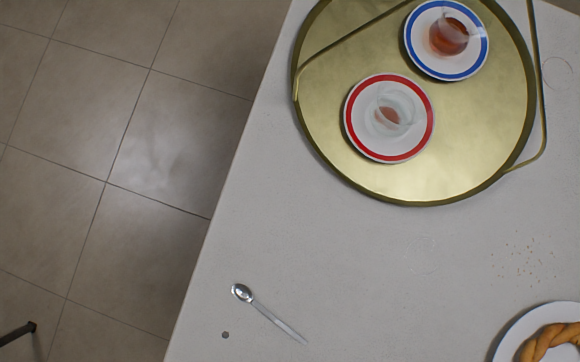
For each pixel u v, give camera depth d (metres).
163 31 1.395
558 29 0.633
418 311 0.585
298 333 0.583
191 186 1.334
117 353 1.274
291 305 0.588
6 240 1.317
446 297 0.587
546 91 0.621
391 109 0.602
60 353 1.274
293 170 0.609
